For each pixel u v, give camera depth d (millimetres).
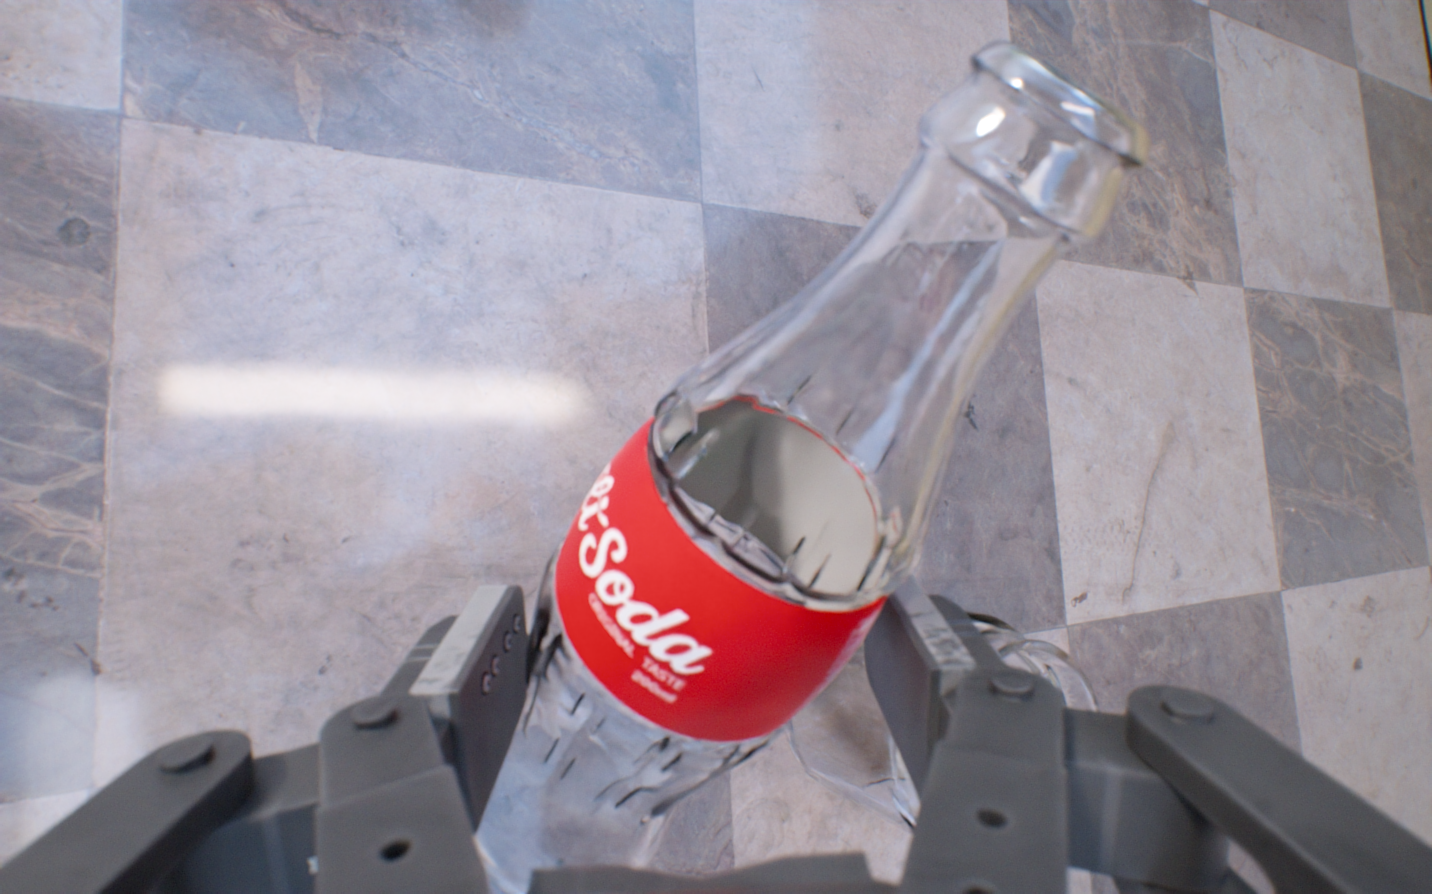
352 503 217
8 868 68
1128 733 87
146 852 70
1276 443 433
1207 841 83
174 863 73
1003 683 90
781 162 299
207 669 198
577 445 249
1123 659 354
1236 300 432
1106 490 363
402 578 221
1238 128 454
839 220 309
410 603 221
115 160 201
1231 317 428
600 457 252
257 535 206
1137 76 414
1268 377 437
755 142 295
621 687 111
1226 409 415
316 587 211
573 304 254
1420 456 509
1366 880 63
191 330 205
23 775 180
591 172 262
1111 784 84
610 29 272
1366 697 444
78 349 193
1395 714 456
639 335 263
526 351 245
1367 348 494
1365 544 464
